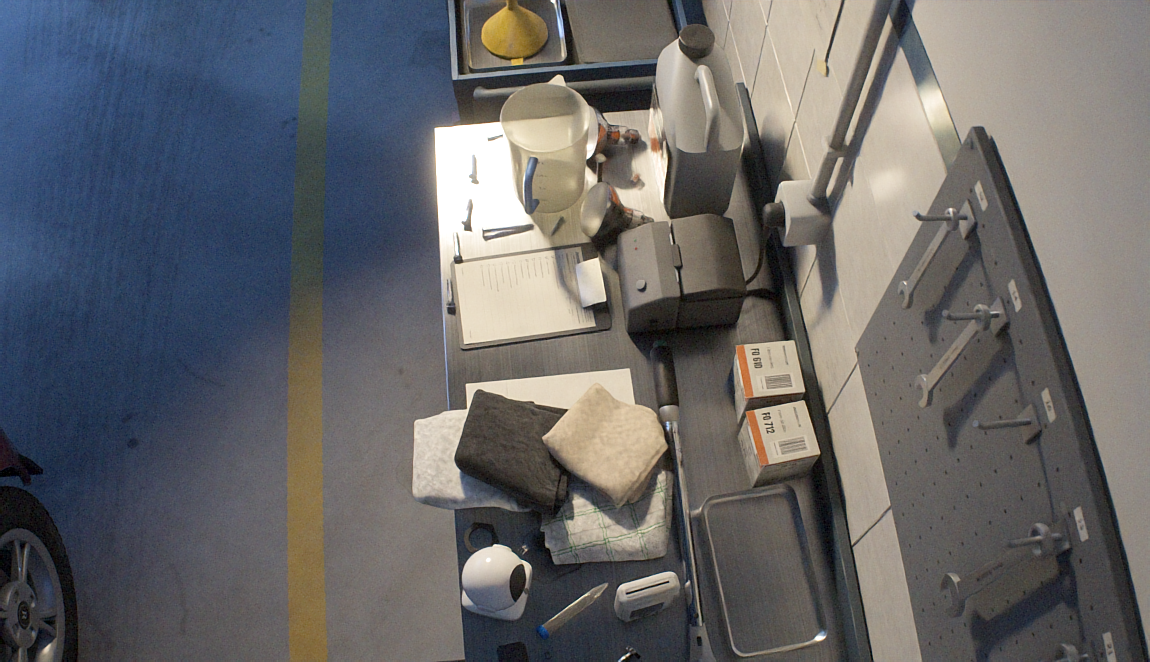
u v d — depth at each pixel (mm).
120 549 2352
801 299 1560
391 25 3096
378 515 2397
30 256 2734
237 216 2781
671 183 1604
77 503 2403
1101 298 695
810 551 1415
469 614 1411
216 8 3154
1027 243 806
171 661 2231
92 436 2485
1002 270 822
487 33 1928
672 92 1530
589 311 1621
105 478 2434
